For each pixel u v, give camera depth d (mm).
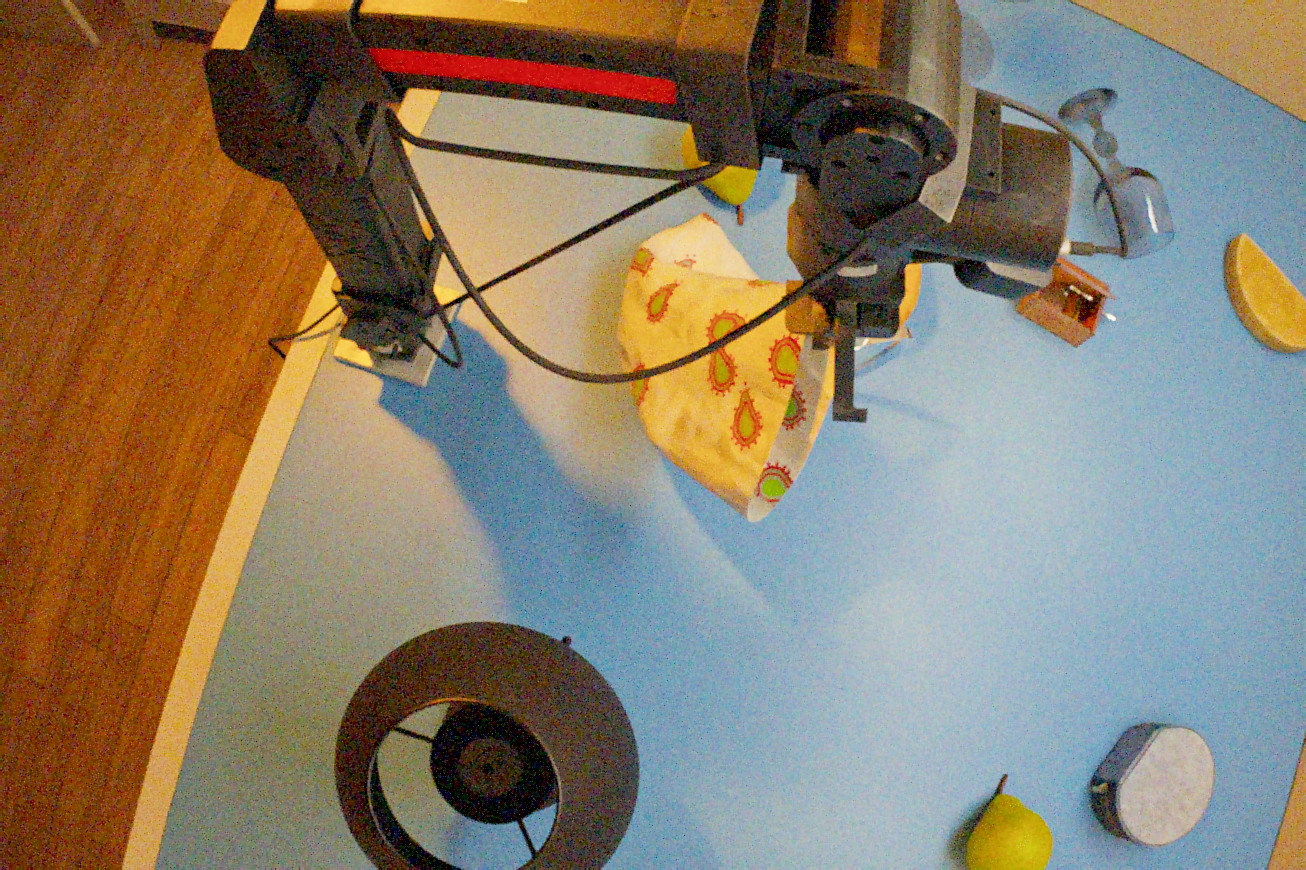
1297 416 764
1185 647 713
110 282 1610
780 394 576
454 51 320
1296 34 736
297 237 1631
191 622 713
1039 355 772
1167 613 721
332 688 701
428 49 321
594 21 305
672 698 705
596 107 344
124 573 1486
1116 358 773
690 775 691
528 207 795
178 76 1716
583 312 774
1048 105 832
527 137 810
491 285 536
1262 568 729
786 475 612
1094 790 671
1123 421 760
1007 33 851
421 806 681
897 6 297
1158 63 852
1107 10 853
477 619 716
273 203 1647
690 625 718
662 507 738
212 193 1652
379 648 709
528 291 777
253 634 709
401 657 504
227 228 1635
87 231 1635
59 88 1716
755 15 298
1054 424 758
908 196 334
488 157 358
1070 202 348
